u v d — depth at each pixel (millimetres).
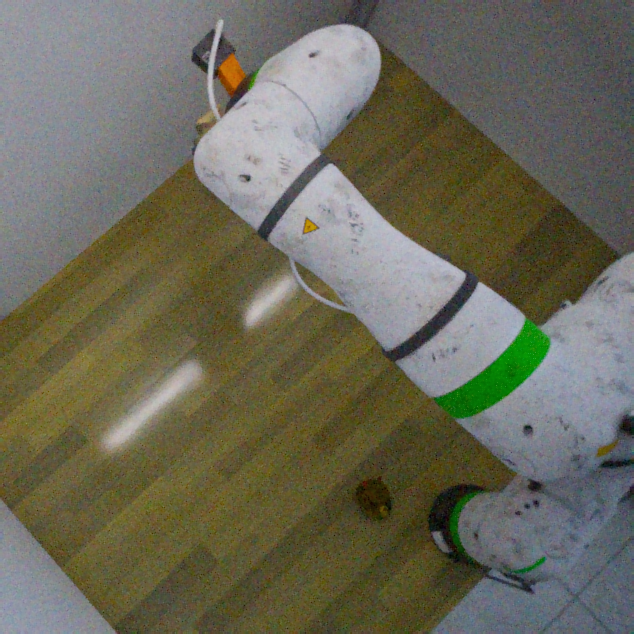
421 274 542
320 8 1075
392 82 1211
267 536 1062
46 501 1075
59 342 1125
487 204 1165
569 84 980
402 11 1131
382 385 1106
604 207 1096
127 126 906
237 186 572
